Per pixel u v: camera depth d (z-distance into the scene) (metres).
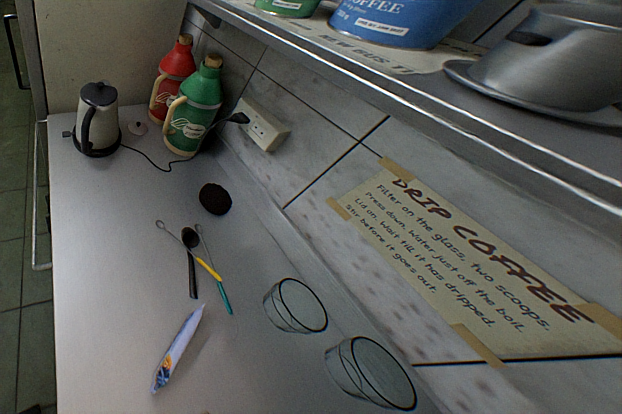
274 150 0.571
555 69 0.170
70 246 0.558
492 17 0.273
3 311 1.070
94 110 0.661
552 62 0.170
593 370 0.237
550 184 0.136
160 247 0.559
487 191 0.287
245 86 0.643
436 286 0.334
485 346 0.298
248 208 0.638
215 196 0.631
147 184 0.690
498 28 0.270
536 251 0.260
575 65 0.164
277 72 0.543
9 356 0.960
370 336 0.405
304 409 0.377
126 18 0.793
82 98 0.682
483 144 0.157
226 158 0.720
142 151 0.787
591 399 0.239
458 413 0.326
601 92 0.162
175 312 0.467
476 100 0.192
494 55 0.197
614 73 0.156
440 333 0.336
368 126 0.392
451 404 0.332
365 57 0.248
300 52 0.267
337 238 0.454
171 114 0.662
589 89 0.164
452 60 0.231
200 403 0.380
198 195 0.666
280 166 0.559
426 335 0.349
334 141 0.444
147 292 0.492
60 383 0.394
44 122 0.926
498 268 0.284
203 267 0.528
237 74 0.664
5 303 1.090
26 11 0.716
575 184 0.130
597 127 0.169
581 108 0.171
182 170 0.731
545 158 0.137
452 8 0.233
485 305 0.295
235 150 0.700
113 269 0.523
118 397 0.384
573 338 0.244
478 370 0.306
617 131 0.166
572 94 0.169
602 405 0.235
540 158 0.138
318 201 0.482
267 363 0.416
